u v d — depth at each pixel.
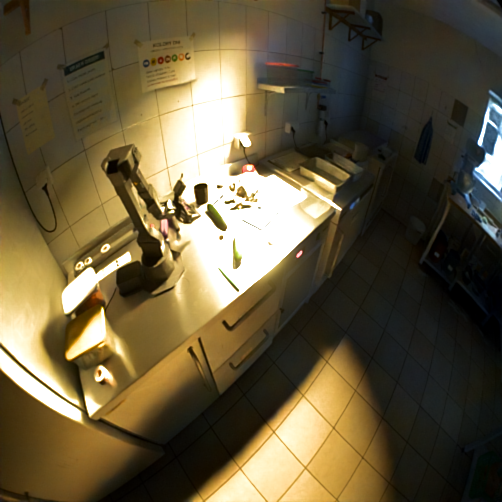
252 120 1.264
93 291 0.614
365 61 1.831
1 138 0.299
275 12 0.894
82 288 0.619
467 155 1.187
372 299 1.781
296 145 1.718
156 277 0.741
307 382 1.365
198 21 0.694
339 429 1.135
